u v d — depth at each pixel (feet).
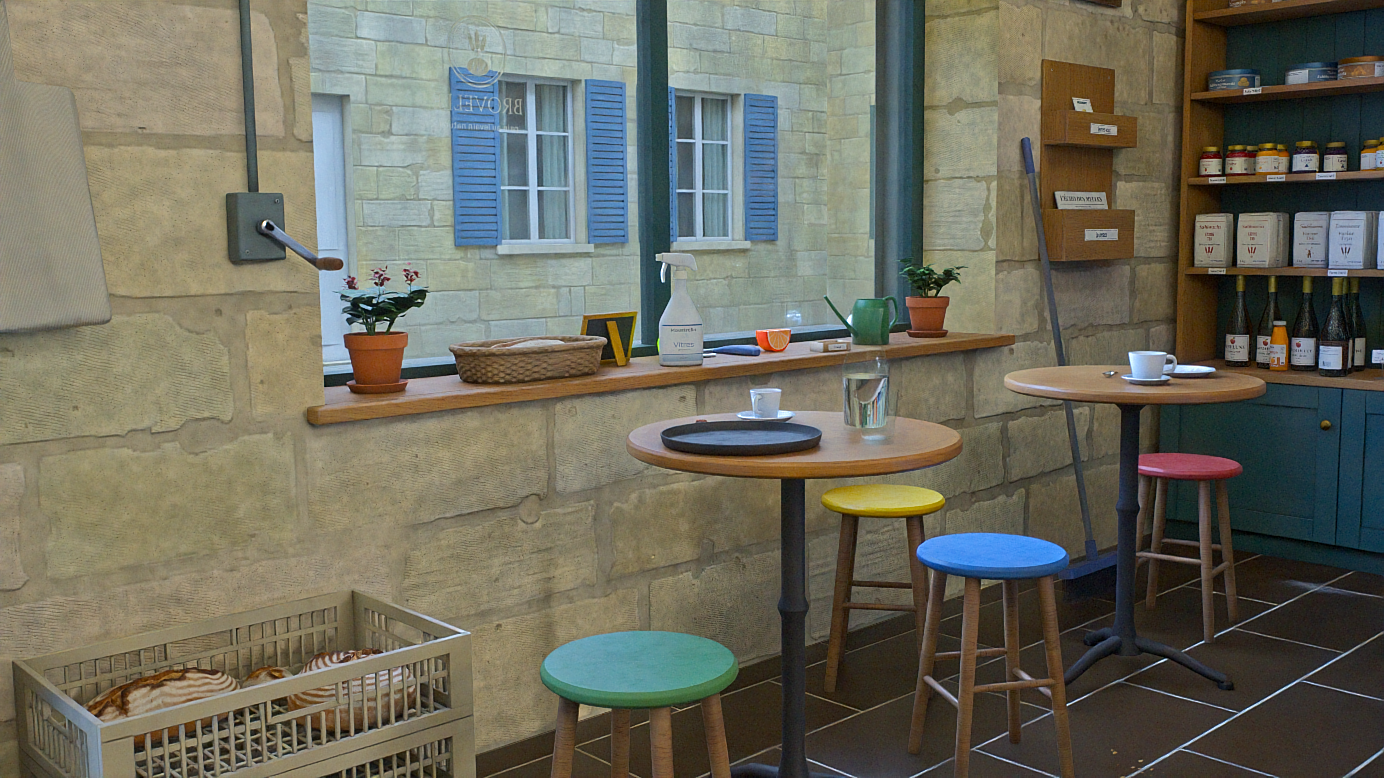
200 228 7.540
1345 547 13.795
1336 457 13.634
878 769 8.808
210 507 7.711
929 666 8.928
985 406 13.008
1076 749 9.108
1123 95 14.360
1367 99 14.210
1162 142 15.026
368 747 6.789
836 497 10.372
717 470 6.847
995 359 13.072
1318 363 14.833
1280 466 14.098
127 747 5.936
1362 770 8.704
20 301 6.667
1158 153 14.962
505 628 9.234
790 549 7.713
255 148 7.614
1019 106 13.015
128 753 5.941
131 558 7.418
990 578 8.182
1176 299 15.537
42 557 7.099
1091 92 13.817
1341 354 13.588
